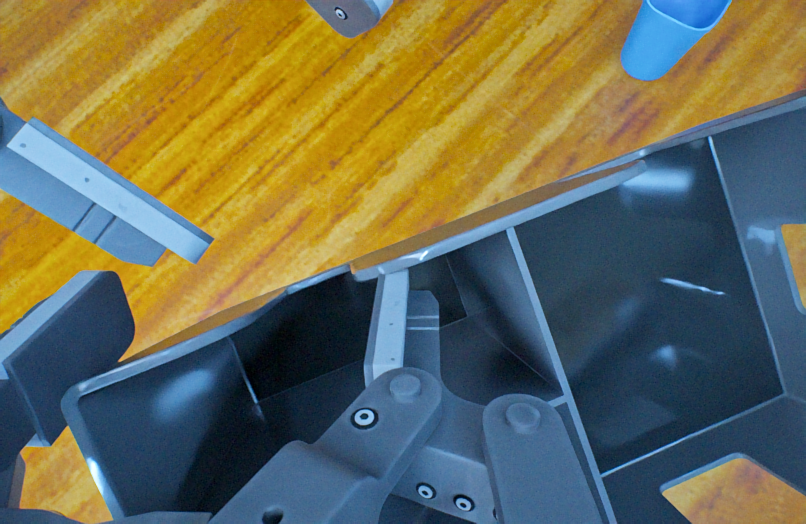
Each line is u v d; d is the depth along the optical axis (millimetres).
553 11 560
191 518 70
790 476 202
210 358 189
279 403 204
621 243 230
